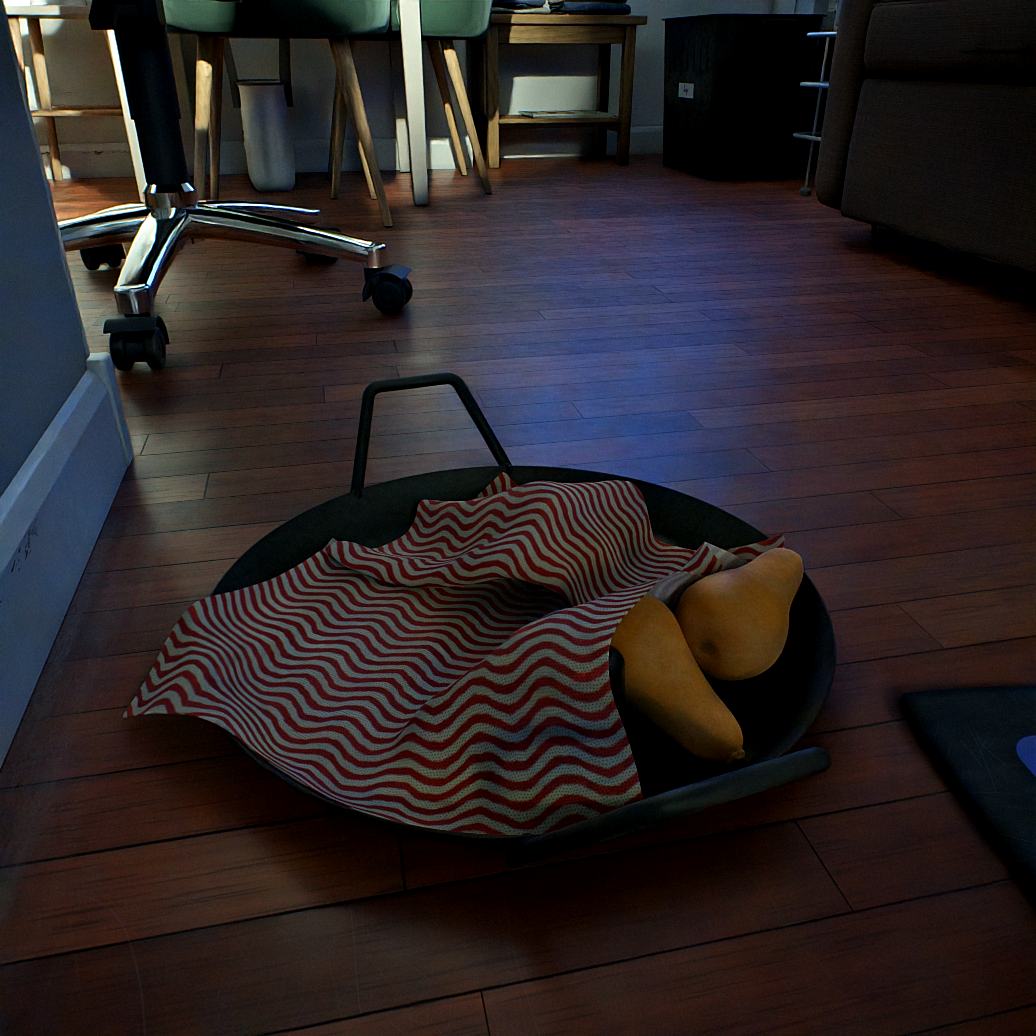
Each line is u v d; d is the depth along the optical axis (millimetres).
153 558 666
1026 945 377
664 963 370
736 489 772
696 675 473
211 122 2086
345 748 480
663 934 382
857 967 368
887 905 395
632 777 424
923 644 569
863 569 652
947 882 406
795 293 1400
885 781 462
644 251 1696
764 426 902
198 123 1796
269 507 741
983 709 498
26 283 630
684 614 517
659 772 465
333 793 443
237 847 424
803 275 1513
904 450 847
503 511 624
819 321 1254
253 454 839
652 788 455
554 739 434
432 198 2311
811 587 571
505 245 1748
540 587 622
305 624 584
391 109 2794
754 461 824
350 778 460
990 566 656
